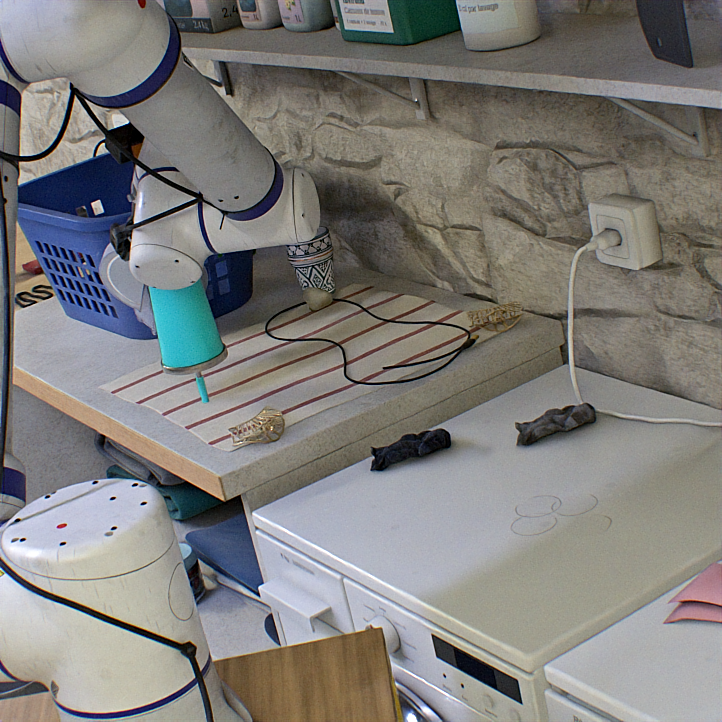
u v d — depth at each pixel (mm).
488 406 2389
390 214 2826
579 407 2226
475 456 2238
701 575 1772
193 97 1879
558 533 1979
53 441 3231
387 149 2762
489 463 2208
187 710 1503
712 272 2180
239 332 2768
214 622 2784
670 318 2289
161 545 1476
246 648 2677
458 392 2424
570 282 2231
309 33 2520
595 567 1880
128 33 1693
